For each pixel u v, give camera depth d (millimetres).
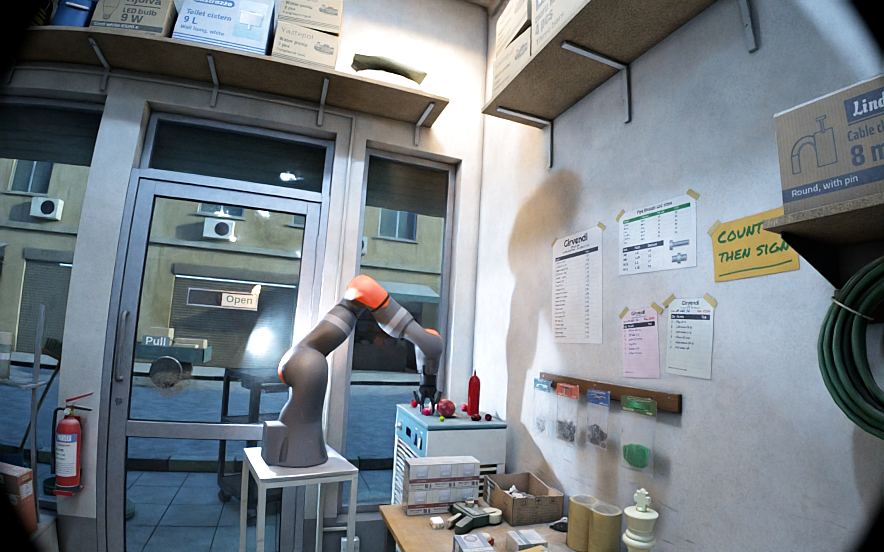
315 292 2133
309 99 2192
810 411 803
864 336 680
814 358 810
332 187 2214
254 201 2083
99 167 1821
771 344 904
